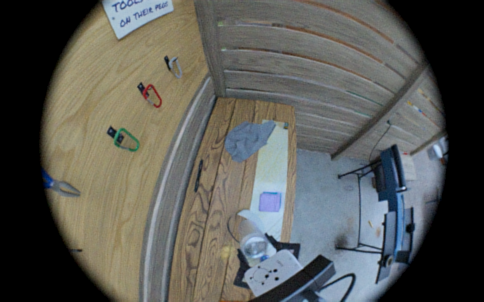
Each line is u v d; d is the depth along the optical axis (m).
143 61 0.265
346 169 1.538
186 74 0.506
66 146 0.104
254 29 0.550
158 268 0.383
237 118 0.864
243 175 0.711
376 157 1.406
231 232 0.561
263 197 0.622
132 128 0.290
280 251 0.205
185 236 0.543
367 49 0.431
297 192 1.445
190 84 0.560
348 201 1.335
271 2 0.398
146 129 0.348
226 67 0.807
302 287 0.079
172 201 0.562
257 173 0.694
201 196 0.643
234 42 0.637
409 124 0.697
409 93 0.435
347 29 0.395
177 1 0.266
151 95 0.339
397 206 0.574
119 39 0.161
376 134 1.015
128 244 0.246
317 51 0.578
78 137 0.132
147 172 0.370
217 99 1.009
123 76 0.218
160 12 0.228
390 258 0.377
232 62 0.766
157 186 0.449
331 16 0.372
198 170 0.693
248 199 0.636
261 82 0.878
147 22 0.212
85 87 0.126
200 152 0.757
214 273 0.456
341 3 0.288
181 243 0.524
